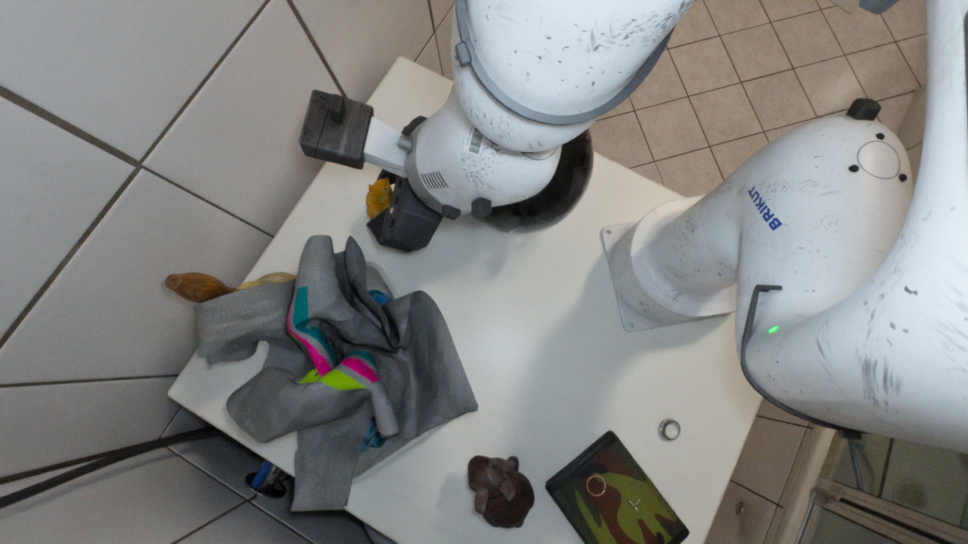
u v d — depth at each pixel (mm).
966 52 70
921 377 83
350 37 487
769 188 240
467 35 144
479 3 135
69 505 377
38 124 266
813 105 1474
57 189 293
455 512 438
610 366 468
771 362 166
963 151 68
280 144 470
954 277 69
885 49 1519
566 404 460
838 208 211
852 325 100
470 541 433
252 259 525
